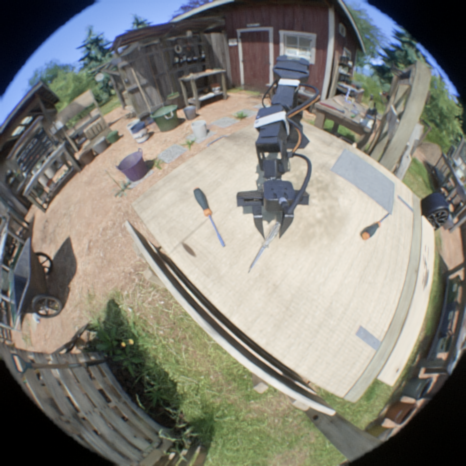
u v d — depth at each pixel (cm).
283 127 26.6
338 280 36.5
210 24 155.2
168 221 50.1
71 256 149.8
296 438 40.6
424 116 232.5
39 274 94.6
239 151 64.9
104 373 75.7
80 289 127.3
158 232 48.4
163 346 99.3
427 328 57.9
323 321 32.0
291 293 36.7
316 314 33.2
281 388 26.5
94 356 78.5
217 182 56.5
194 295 59.5
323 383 23.2
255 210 33.2
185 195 54.8
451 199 111.3
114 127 363.5
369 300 32.0
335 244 41.6
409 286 29.8
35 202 176.8
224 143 69.0
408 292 28.9
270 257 41.8
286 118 24.8
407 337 23.4
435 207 81.0
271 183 24.4
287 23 129.1
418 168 175.1
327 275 37.7
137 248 50.3
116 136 279.9
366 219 44.4
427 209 93.6
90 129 243.3
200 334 107.8
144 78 208.0
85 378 47.9
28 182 154.7
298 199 18.2
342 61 158.4
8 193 137.3
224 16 163.0
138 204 55.2
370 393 50.4
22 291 71.9
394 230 40.9
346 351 26.5
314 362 27.0
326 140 68.0
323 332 30.6
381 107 424.3
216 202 52.1
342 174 54.7
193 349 100.9
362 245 40.3
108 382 66.1
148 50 158.1
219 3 98.1
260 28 171.4
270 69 273.0
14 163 165.2
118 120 399.9
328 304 33.9
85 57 529.1
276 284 38.2
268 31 171.9
